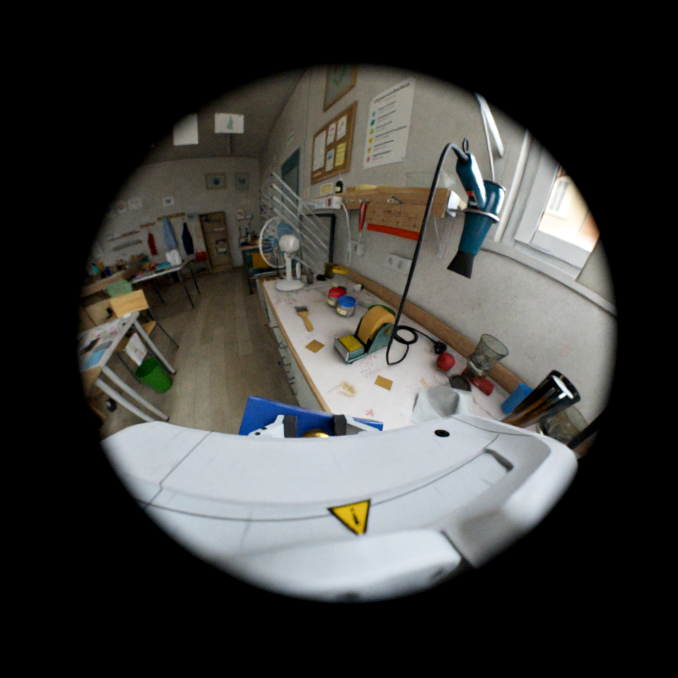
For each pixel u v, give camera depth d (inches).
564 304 9.31
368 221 18.45
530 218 11.38
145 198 63.54
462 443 2.13
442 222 18.59
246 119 44.90
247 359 57.95
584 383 7.98
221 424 36.66
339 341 18.79
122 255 71.55
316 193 42.78
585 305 7.41
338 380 16.41
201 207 100.94
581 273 3.85
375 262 32.85
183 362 50.20
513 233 14.36
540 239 11.36
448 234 18.45
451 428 2.71
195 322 71.47
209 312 80.42
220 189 101.53
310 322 24.08
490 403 14.73
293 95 31.05
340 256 43.02
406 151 17.26
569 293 8.63
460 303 20.63
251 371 53.86
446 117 10.28
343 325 24.33
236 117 28.48
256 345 64.72
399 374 17.79
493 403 14.71
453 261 13.82
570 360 9.39
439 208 11.95
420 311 25.95
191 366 49.74
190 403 38.60
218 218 116.44
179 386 41.88
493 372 17.43
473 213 9.97
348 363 17.96
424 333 25.00
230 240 137.20
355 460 2.01
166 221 84.98
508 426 2.03
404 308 28.75
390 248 28.30
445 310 23.08
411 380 17.20
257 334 70.39
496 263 14.74
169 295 94.23
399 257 25.33
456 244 18.24
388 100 13.66
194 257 122.83
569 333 9.27
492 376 17.63
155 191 66.22
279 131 51.49
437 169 5.47
